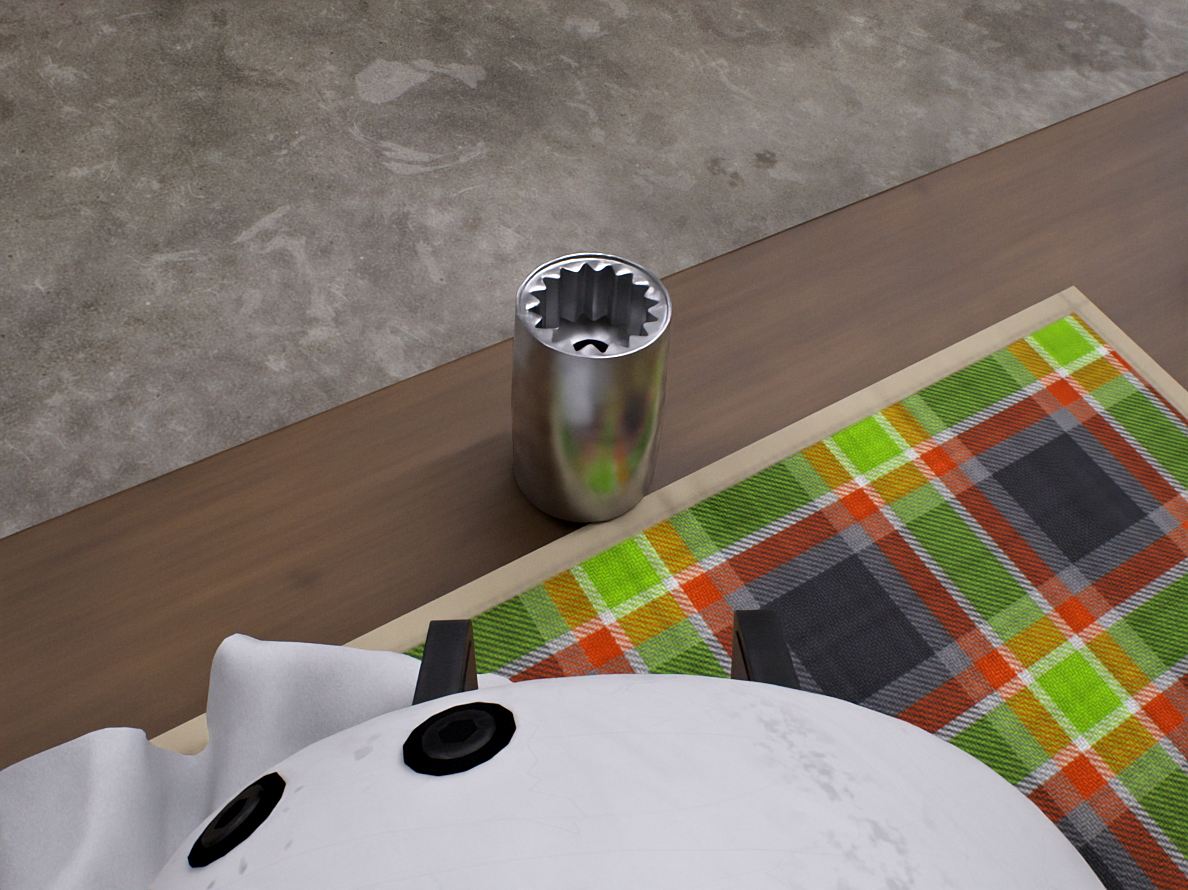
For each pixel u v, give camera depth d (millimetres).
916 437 223
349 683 156
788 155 1672
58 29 1622
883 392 229
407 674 162
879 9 1950
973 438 225
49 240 1378
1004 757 184
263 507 198
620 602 192
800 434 220
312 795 63
